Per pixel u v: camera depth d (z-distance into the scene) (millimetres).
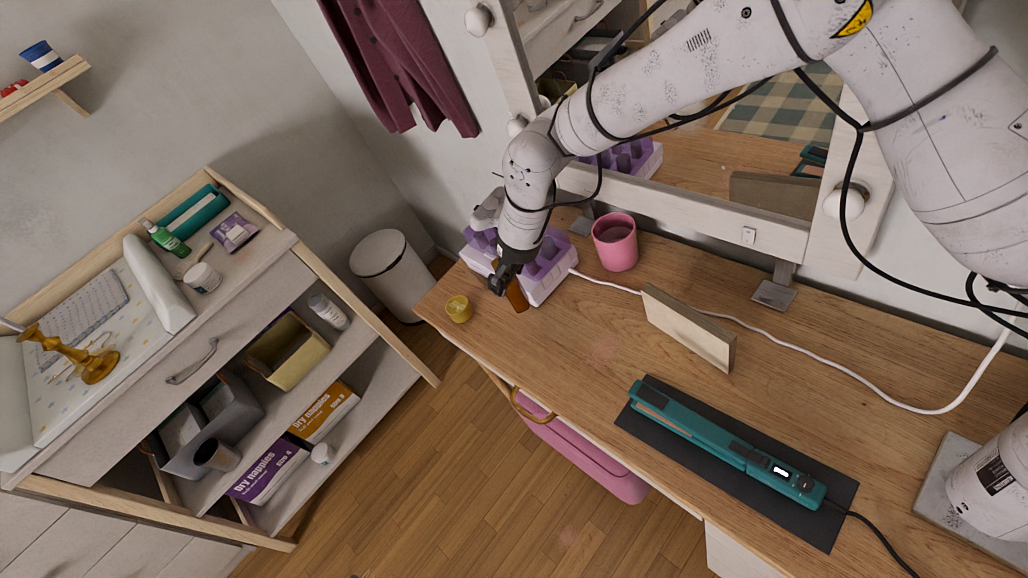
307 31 1470
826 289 831
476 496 1553
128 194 1411
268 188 1689
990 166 302
